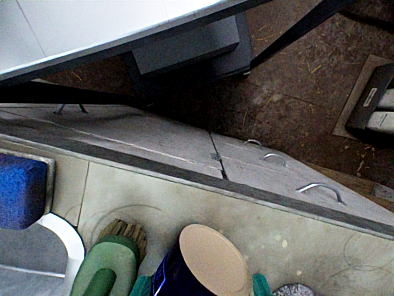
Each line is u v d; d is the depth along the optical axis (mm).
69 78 1005
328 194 457
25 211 182
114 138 375
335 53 1030
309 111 1104
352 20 995
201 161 401
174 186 218
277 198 251
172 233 234
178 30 202
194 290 152
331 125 1132
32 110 393
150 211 225
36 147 201
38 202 194
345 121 1121
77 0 167
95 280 175
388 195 1043
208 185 222
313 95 1082
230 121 1098
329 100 1093
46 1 167
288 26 986
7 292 427
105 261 184
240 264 201
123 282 191
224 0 172
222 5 178
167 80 820
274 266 254
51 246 463
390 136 975
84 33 173
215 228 235
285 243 245
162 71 770
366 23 1001
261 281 165
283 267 255
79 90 397
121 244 186
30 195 181
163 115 1073
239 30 784
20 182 172
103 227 227
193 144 544
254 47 1003
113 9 170
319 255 252
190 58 711
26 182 175
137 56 701
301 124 1122
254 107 1084
